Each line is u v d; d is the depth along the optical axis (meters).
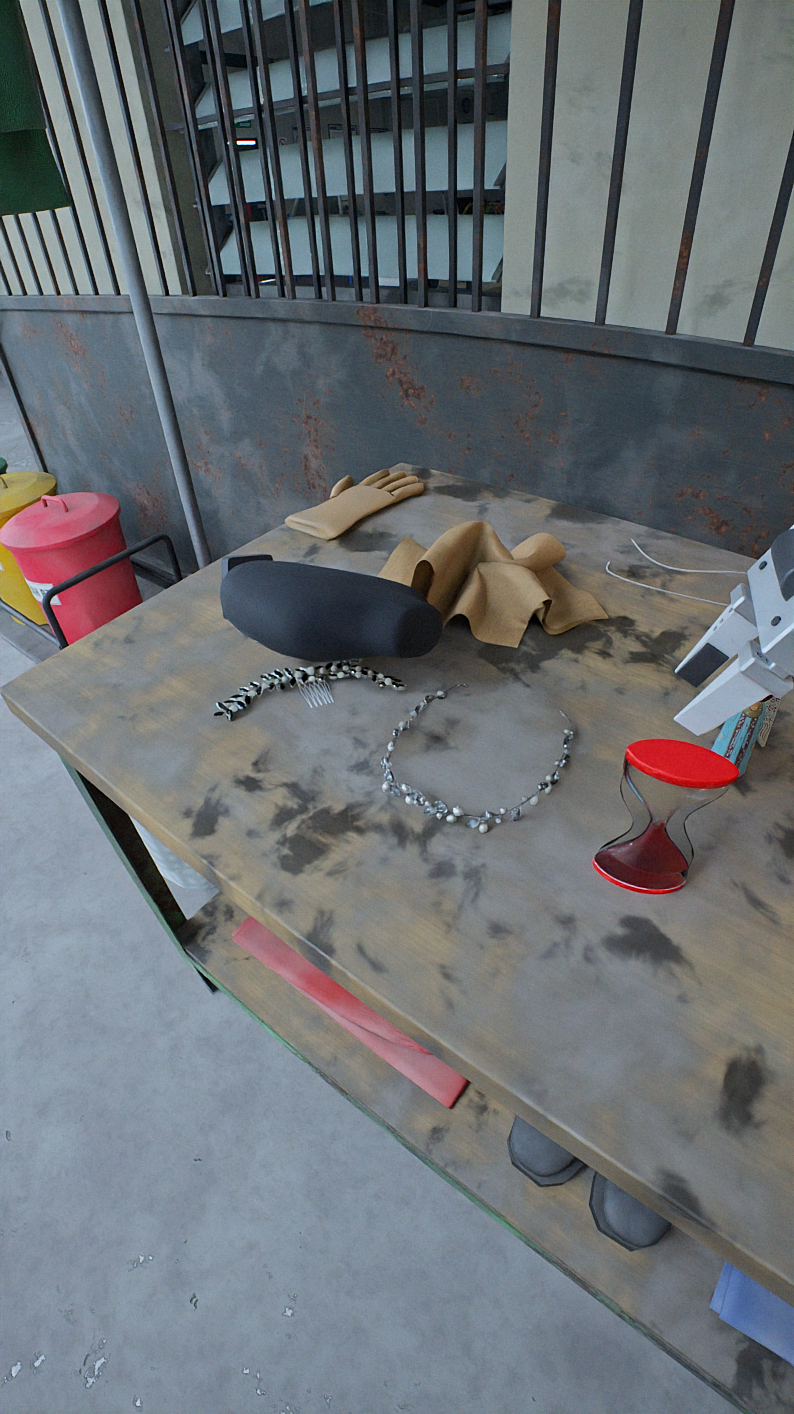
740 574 0.818
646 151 0.828
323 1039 0.968
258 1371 0.791
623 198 0.882
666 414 0.974
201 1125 1.044
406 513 0.984
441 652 0.712
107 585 1.726
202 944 1.098
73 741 0.630
